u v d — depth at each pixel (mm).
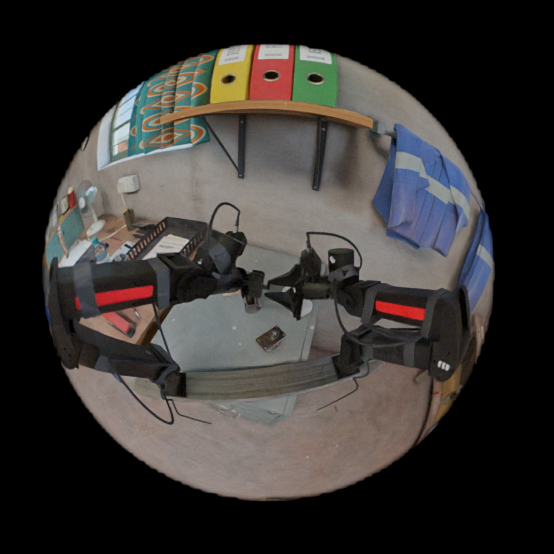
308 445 792
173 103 436
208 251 318
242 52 153
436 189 352
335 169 567
